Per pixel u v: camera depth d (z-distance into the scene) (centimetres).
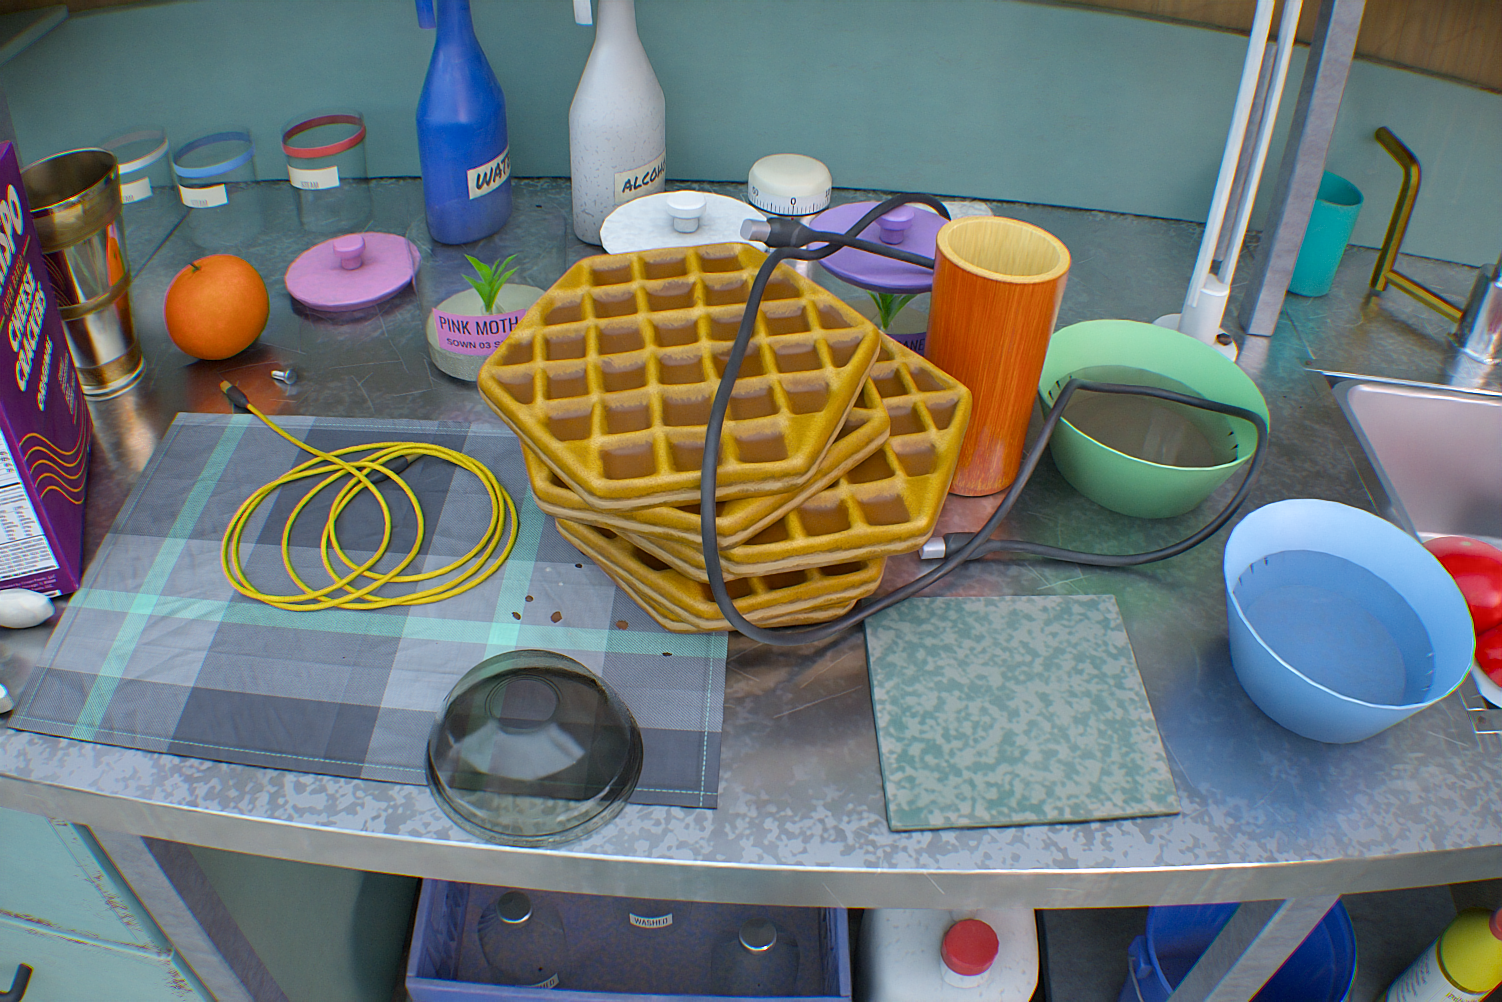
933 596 60.3
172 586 58.3
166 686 53.2
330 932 99.3
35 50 84.9
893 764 51.8
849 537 51.0
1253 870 48.2
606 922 118.2
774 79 88.3
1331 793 50.8
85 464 63.2
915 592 59.5
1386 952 114.7
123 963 69.2
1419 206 91.0
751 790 51.0
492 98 80.9
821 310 57.4
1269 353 79.6
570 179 94.7
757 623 57.5
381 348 75.5
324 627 56.8
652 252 60.5
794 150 92.5
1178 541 64.0
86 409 66.3
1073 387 63.9
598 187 82.4
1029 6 82.8
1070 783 51.1
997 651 57.0
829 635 57.0
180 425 68.7
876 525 52.1
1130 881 48.6
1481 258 93.7
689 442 50.8
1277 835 49.1
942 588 60.7
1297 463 70.0
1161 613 59.8
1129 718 53.9
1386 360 80.3
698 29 85.7
